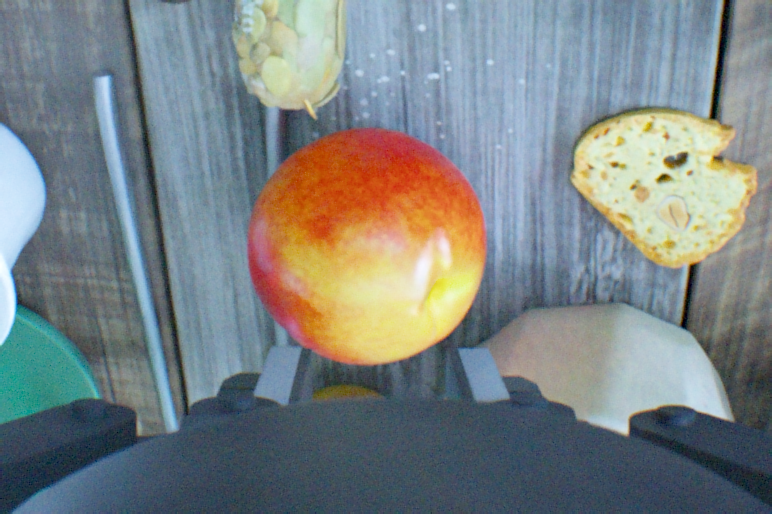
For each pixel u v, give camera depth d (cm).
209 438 6.4
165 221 44.4
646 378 36.9
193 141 42.4
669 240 39.7
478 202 37.1
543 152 39.6
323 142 37.5
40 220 44.6
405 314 34.8
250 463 5.8
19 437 13.7
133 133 42.8
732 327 41.3
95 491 6.1
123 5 40.6
